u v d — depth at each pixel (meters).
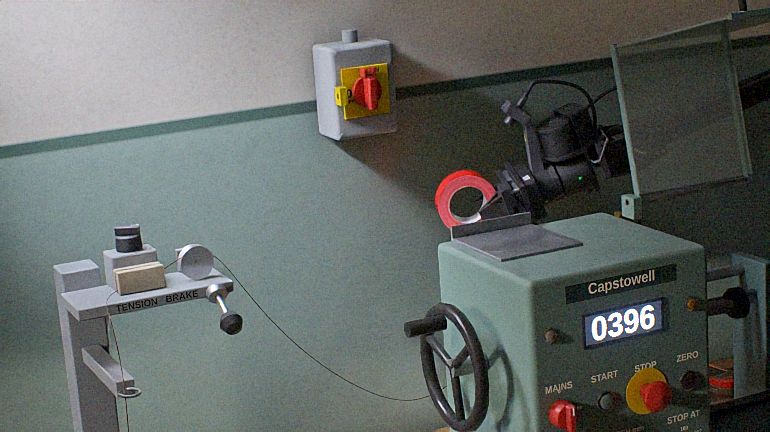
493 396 1.946
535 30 2.332
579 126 2.167
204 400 2.216
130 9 2.065
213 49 2.124
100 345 1.975
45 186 2.061
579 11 2.359
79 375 1.970
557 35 2.350
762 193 2.573
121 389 1.825
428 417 2.380
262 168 2.187
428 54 2.264
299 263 2.239
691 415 1.953
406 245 2.308
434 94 2.280
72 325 1.954
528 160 2.209
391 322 2.321
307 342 2.268
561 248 1.944
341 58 2.129
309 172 2.219
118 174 2.100
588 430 1.890
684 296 1.914
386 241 2.292
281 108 2.183
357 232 2.269
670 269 1.896
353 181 2.251
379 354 2.323
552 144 2.169
